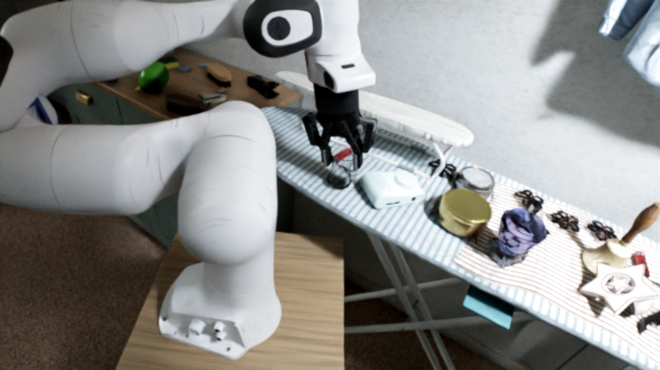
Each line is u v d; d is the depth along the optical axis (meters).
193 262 0.723
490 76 0.849
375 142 0.861
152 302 0.641
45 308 1.310
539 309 0.527
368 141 0.603
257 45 0.476
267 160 0.409
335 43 0.504
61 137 0.364
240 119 0.435
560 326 0.513
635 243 0.664
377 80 1.030
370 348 1.347
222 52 1.323
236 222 0.330
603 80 0.714
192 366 0.559
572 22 0.696
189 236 0.335
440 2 0.826
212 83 1.169
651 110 0.688
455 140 0.700
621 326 0.507
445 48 0.877
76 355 1.189
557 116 0.806
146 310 0.626
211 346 0.581
